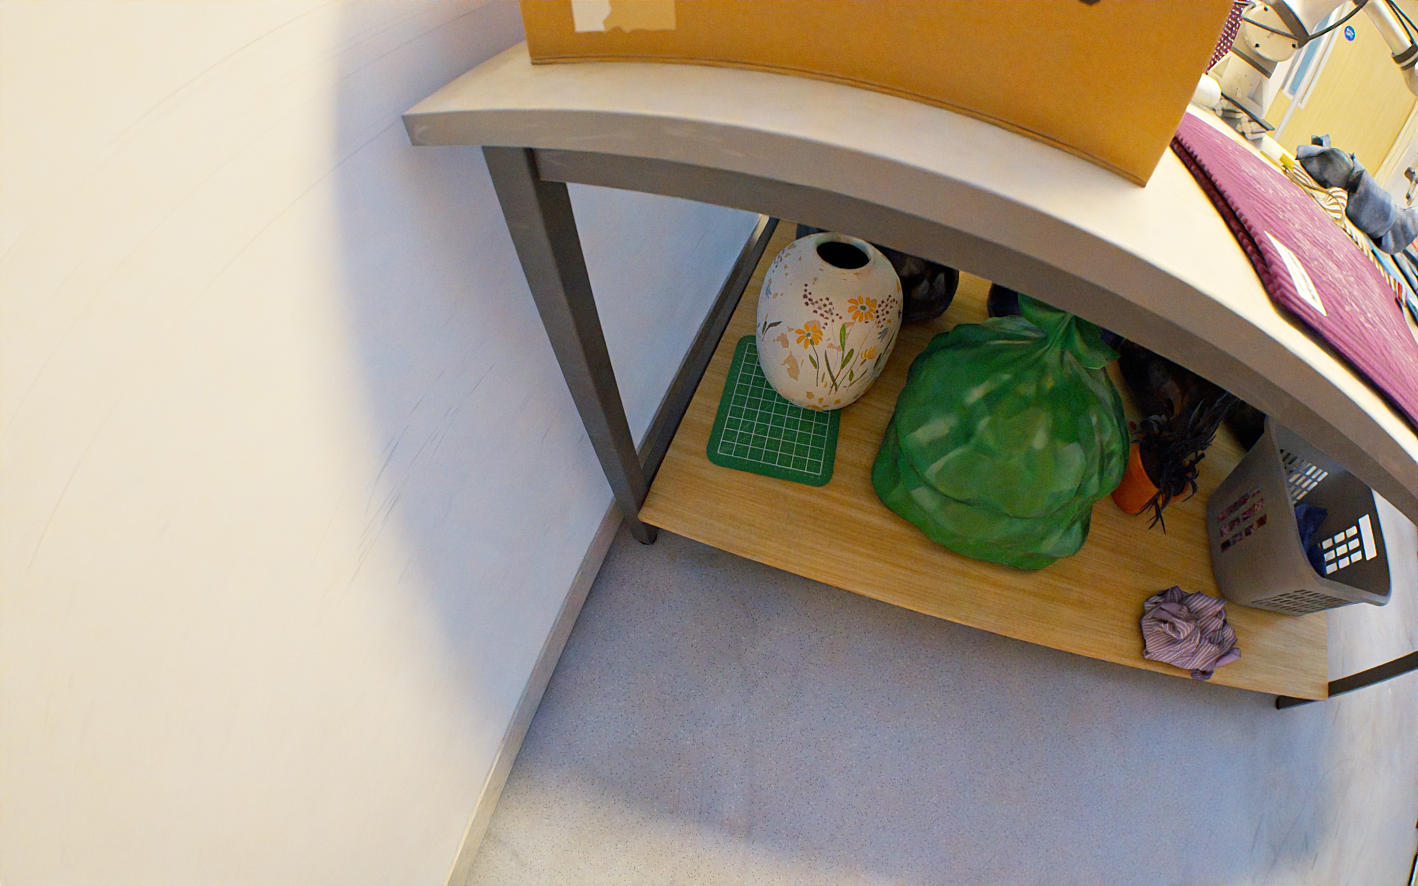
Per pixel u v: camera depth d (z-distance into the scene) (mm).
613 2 217
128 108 82
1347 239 249
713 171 270
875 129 204
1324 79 657
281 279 222
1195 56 128
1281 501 532
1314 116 827
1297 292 156
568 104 219
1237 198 200
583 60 255
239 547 232
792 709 835
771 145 206
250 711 240
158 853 119
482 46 289
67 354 95
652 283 808
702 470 853
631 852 698
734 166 222
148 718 147
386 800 421
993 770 753
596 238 587
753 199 278
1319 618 626
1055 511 598
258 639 252
